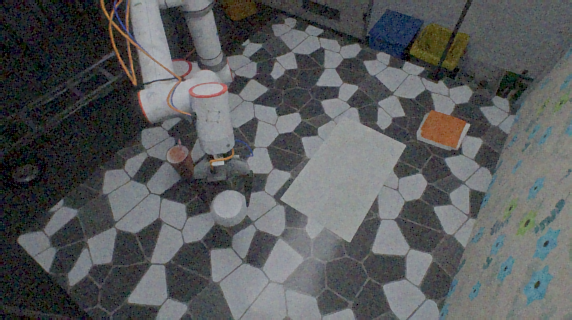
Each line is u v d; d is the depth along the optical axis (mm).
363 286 977
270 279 996
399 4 2596
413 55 2330
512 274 645
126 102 2681
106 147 2423
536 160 846
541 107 1049
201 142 683
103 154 2387
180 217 1121
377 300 953
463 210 1105
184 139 1314
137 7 806
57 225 1118
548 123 907
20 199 2194
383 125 1325
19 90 2800
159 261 1037
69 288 998
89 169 2315
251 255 1039
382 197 1142
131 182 1207
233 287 986
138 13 798
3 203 2180
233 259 1034
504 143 1257
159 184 1198
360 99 1410
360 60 1554
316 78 1493
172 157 1089
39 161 2194
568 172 647
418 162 1219
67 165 2341
